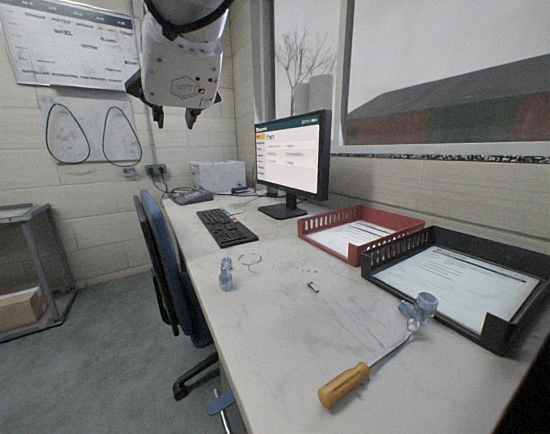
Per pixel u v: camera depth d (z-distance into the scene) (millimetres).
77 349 1185
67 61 1398
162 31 221
